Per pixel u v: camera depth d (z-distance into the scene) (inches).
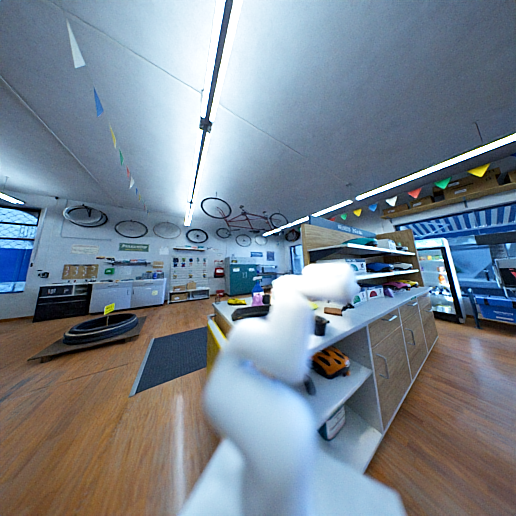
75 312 99.43
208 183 97.60
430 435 27.32
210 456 24.83
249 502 5.73
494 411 31.53
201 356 52.81
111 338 62.64
